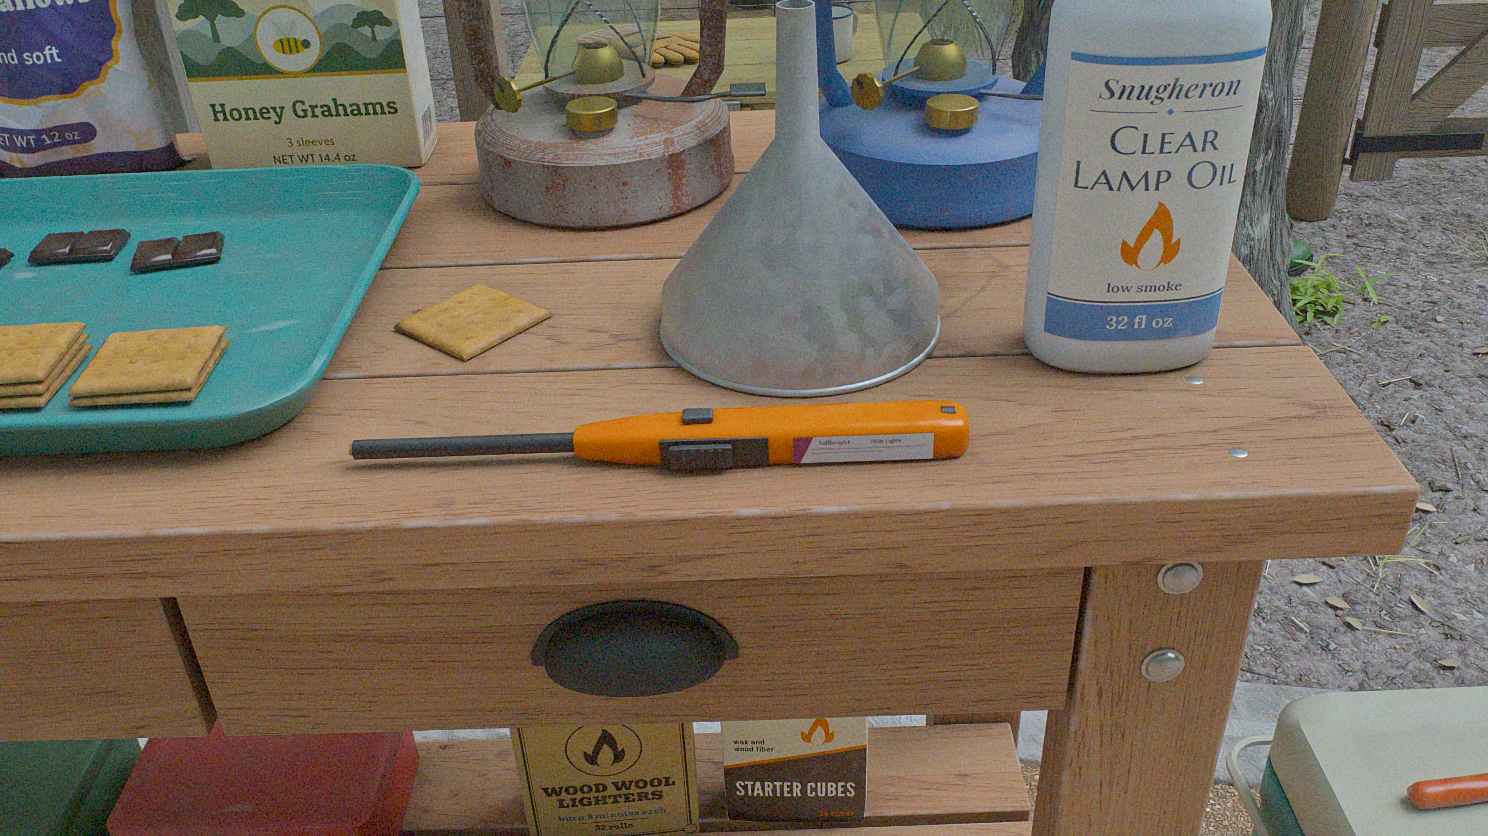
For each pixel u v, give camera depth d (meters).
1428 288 2.452
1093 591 0.620
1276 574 1.749
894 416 0.565
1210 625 0.632
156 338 0.661
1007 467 0.563
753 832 1.113
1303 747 1.087
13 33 0.834
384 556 0.552
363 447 0.571
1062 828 0.712
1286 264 2.028
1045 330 0.622
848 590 0.617
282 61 0.856
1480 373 2.179
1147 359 0.619
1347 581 1.731
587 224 0.792
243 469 0.582
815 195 0.615
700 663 0.617
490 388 0.636
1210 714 0.666
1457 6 2.527
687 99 0.790
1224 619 0.630
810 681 0.649
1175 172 0.567
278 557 0.551
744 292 0.617
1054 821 0.714
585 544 0.549
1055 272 0.604
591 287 0.730
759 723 1.055
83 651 0.632
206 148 0.952
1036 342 0.632
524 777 1.056
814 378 0.614
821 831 1.111
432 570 0.556
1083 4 0.541
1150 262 0.590
